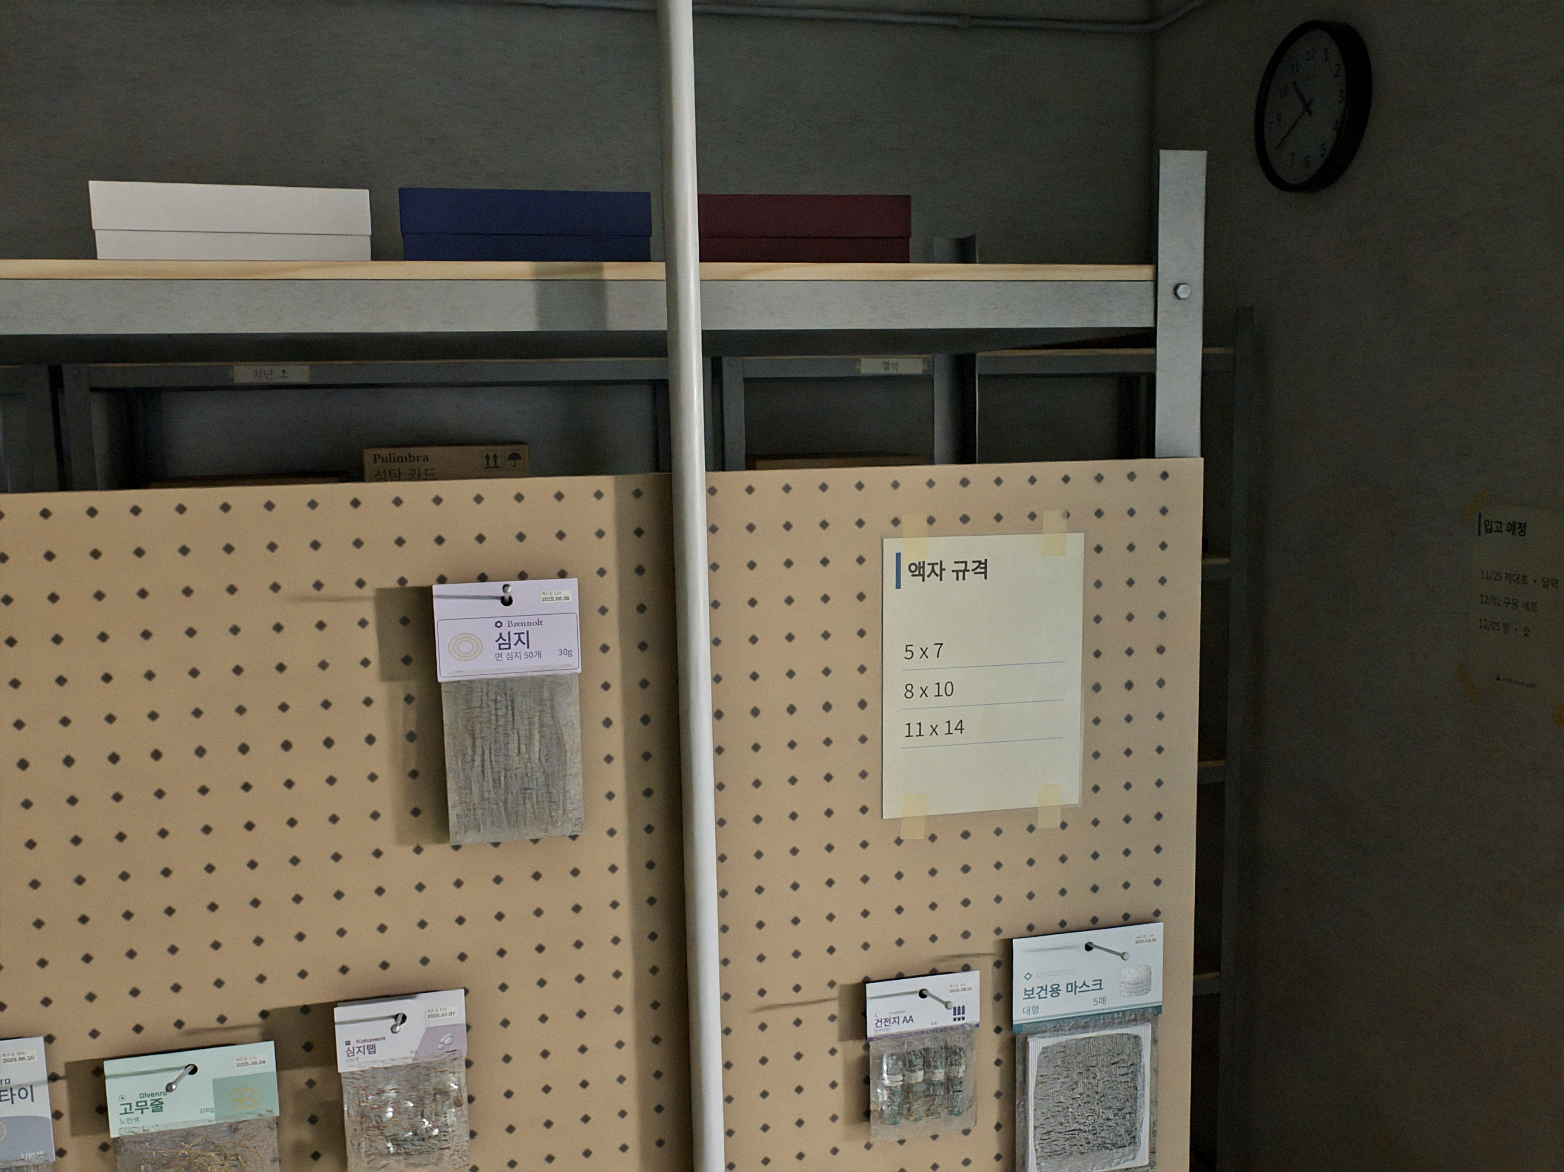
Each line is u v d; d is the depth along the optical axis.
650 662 0.891
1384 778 2.374
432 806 0.870
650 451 2.908
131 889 0.834
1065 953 0.980
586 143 2.798
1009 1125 0.996
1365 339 2.366
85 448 2.180
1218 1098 2.832
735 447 2.424
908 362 2.480
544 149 2.780
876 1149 0.974
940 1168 0.987
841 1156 0.968
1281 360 2.618
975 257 1.407
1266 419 2.678
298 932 0.860
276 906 0.855
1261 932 2.787
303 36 2.650
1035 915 0.979
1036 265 0.943
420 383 2.403
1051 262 3.063
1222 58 2.771
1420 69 2.196
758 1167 0.954
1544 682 1.999
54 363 1.244
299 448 2.744
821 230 1.124
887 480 0.912
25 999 0.828
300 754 0.847
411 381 2.285
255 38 2.631
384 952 0.875
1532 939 2.048
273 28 2.636
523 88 2.756
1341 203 2.413
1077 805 0.976
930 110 2.955
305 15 2.646
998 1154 0.997
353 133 2.693
